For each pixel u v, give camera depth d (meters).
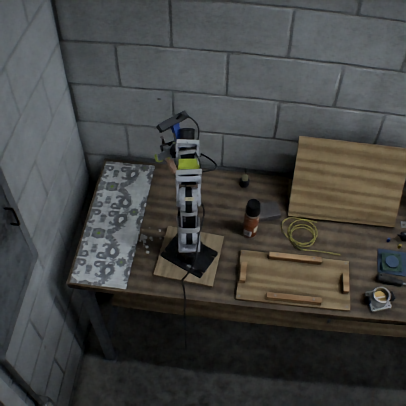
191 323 2.768
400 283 1.912
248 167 2.263
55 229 2.036
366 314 1.859
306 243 2.036
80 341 2.554
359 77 1.806
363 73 1.789
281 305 1.880
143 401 2.506
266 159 2.209
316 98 1.911
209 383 2.570
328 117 1.977
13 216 1.378
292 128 2.047
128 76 1.936
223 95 1.960
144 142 2.217
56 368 2.195
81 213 2.377
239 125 2.070
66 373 2.351
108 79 1.958
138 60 1.870
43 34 1.677
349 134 2.032
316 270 1.956
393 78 1.787
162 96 1.997
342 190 2.056
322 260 1.983
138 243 2.030
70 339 2.375
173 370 2.608
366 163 2.004
